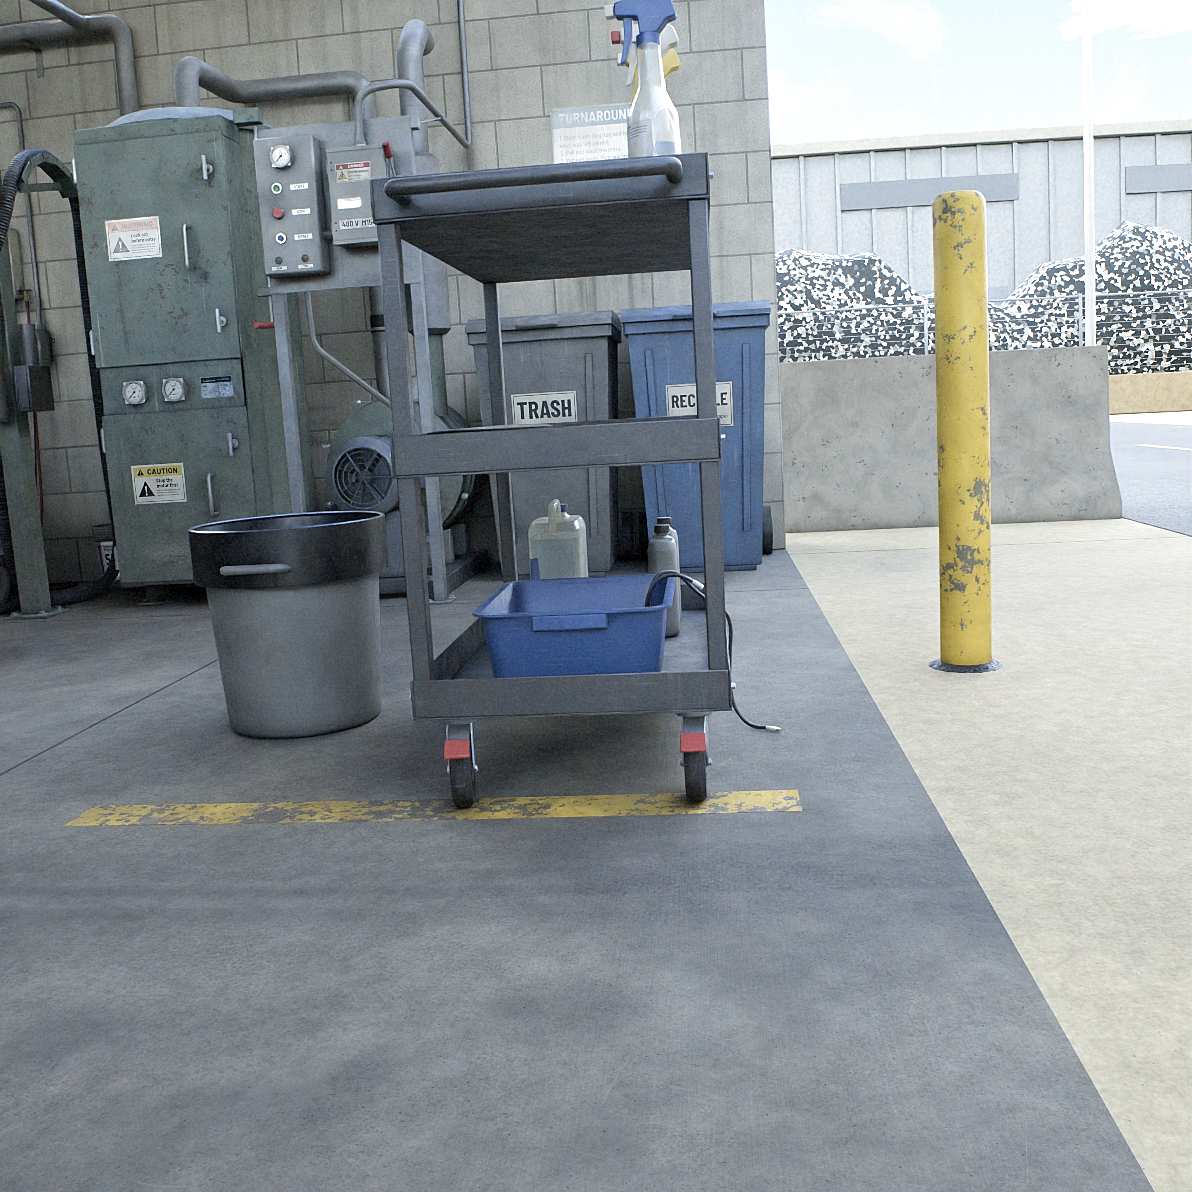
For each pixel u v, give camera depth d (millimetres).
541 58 4708
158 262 4067
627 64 1978
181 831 1847
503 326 4242
